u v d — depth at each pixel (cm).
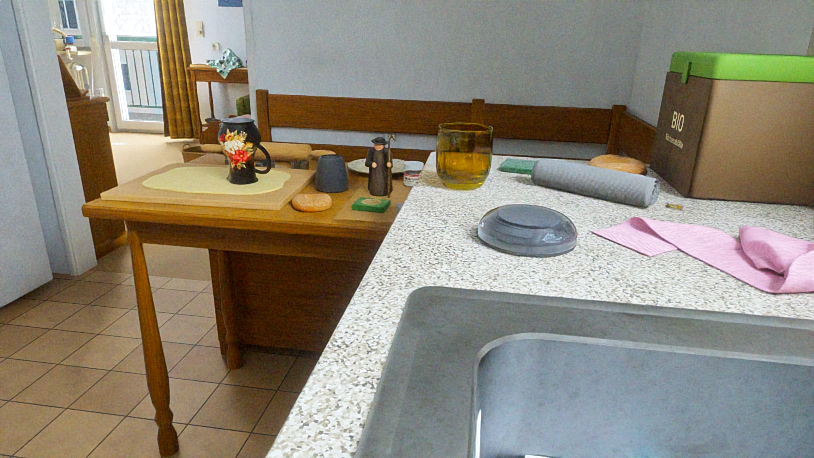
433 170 84.7
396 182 140.4
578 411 39.4
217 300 184.3
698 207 69.5
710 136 69.8
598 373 38.3
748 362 36.5
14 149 212.0
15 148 212.5
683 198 73.4
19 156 214.6
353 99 199.6
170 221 114.9
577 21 183.1
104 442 150.3
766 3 99.0
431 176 81.1
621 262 51.6
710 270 50.3
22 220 218.2
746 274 48.9
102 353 191.2
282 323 183.5
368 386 32.4
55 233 244.6
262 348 197.0
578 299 43.1
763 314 42.4
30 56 216.0
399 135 205.7
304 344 185.1
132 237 124.7
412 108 197.5
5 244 211.2
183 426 157.2
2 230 209.4
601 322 40.0
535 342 38.3
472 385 32.5
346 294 175.9
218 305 184.9
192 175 135.0
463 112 195.2
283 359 190.7
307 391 31.8
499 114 193.6
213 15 532.2
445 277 47.3
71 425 156.4
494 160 92.8
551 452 40.6
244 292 181.5
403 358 34.6
